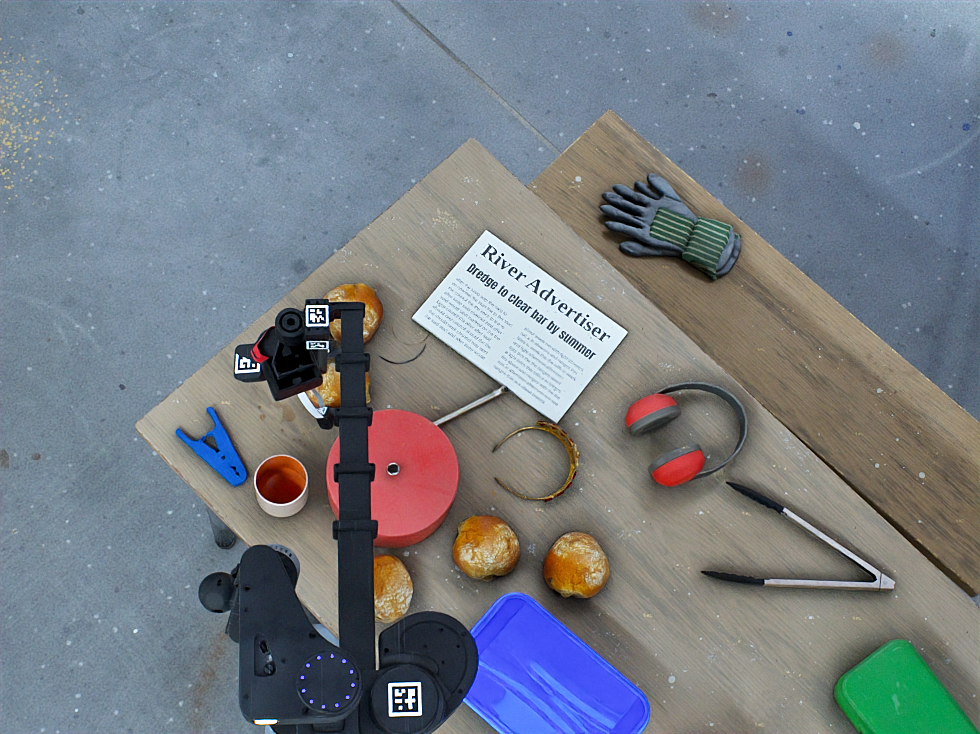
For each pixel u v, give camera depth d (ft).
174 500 10.660
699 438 8.566
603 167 10.125
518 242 8.864
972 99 12.296
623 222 9.979
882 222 11.859
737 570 8.335
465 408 8.459
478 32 12.103
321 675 5.785
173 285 11.182
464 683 6.763
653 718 8.032
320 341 7.298
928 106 12.239
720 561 8.343
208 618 10.414
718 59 12.213
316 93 11.801
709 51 12.230
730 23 12.333
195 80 11.747
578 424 8.531
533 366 8.593
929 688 7.963
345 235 11.431
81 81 11.660
